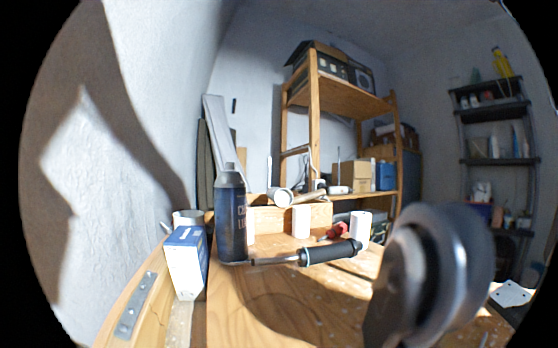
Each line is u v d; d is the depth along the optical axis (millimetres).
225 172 241
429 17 740
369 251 282
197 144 829
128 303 72
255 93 1177
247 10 1084
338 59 955
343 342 91
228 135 924
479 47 491
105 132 120
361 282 186
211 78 1027
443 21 670
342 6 1045
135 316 63
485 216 596
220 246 233
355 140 1589
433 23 790
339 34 1516
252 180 1185
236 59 1097
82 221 71
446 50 942
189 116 626
